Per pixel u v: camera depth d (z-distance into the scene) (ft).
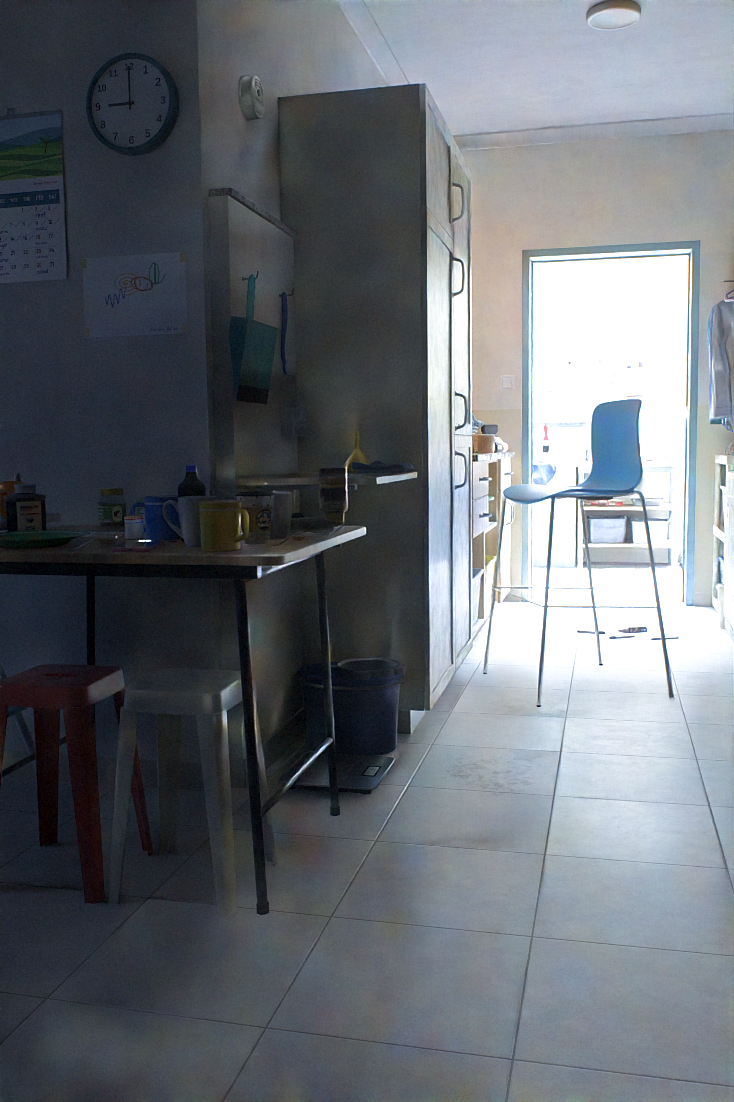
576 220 18.719
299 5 11.090
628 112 17.657
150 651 9.069
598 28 13.773
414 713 10.990
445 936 6.319
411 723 10.826
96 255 8.786
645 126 18.137
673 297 25.228
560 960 5.999
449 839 7.886
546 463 24.742
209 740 6.621
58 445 9.069
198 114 8.433
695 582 18.905
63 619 9.245
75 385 8.966
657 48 14.781
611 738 10.529
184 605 8.941
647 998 5.567
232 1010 5.510
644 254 18.831
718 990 5.634
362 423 10.559
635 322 25.509
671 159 18.213
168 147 8.526
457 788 9.062
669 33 14.236
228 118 9.073
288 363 9.957
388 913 6.644
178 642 8.994
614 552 26.242
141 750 9.197
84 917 6.636
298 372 10.664
